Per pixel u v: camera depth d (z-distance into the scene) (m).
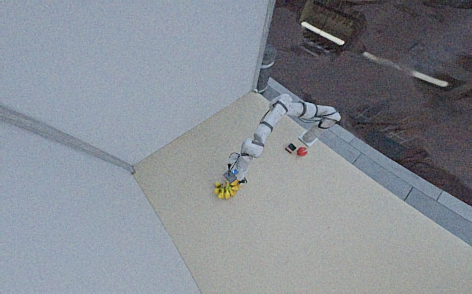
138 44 0.602
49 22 0.459
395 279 0.862
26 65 0.486
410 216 1.008
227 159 1.116
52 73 0.522
